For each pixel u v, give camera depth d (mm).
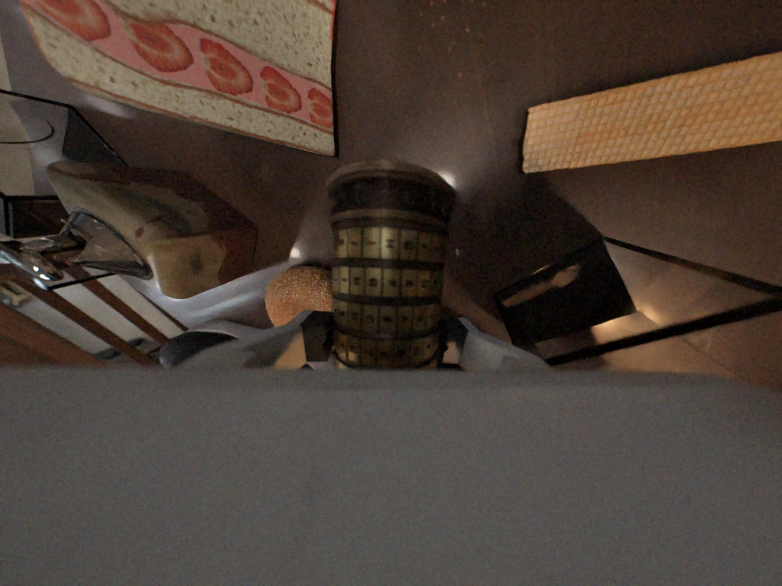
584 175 98
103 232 111
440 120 100
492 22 78
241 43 79
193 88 80
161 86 77
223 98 85
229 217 155
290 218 157
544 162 93
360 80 98
